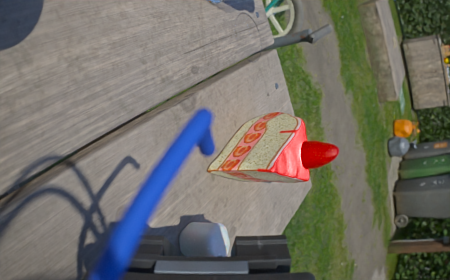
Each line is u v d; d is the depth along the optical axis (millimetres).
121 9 267
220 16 376
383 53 4309
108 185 246
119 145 257
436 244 4080
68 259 212
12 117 192
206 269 160
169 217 290
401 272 4527
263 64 441
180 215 301
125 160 260
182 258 168
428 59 7013
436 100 7220
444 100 7130
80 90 233
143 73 282
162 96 297
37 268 193
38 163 203
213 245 283
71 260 213
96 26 247
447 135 7803
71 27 230
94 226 232
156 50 296
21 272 183
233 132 375
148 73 286
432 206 4513
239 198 372
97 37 248
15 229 185
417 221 5463
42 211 202
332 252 2667
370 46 4359
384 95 4499
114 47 260
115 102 257
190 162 318
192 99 328
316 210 2479
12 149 190
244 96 399
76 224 221
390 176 4786
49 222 205
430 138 7969
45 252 199
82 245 222
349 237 3094
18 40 197
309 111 2552
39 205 201
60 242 209
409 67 7278
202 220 322
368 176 3719
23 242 188
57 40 220
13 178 189
